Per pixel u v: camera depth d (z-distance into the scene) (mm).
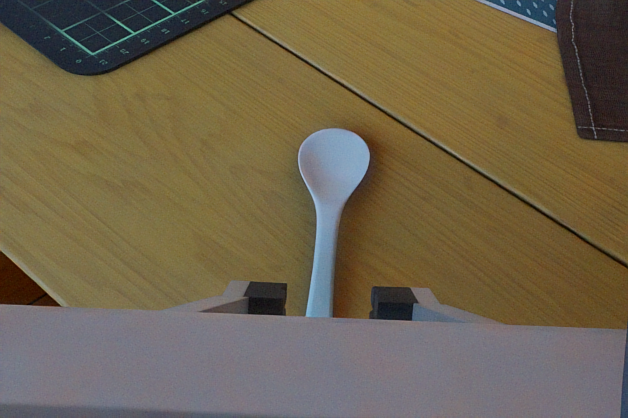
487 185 257
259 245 238
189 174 253
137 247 235
